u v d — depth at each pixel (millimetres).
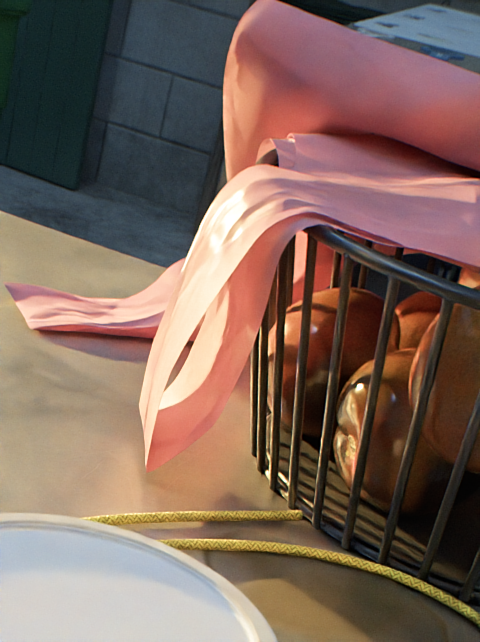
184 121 4447
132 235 4177
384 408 453
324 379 496
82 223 4171
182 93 4415
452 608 437
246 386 584
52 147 4449
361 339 494
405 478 427
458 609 435
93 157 4619
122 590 250
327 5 4018
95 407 527
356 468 439
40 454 477
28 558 253
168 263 3996
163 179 4552
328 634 408
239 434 534
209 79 4364
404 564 452
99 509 449
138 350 595
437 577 458
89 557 259
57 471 468
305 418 509
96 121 4566
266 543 444
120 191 4622
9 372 539
